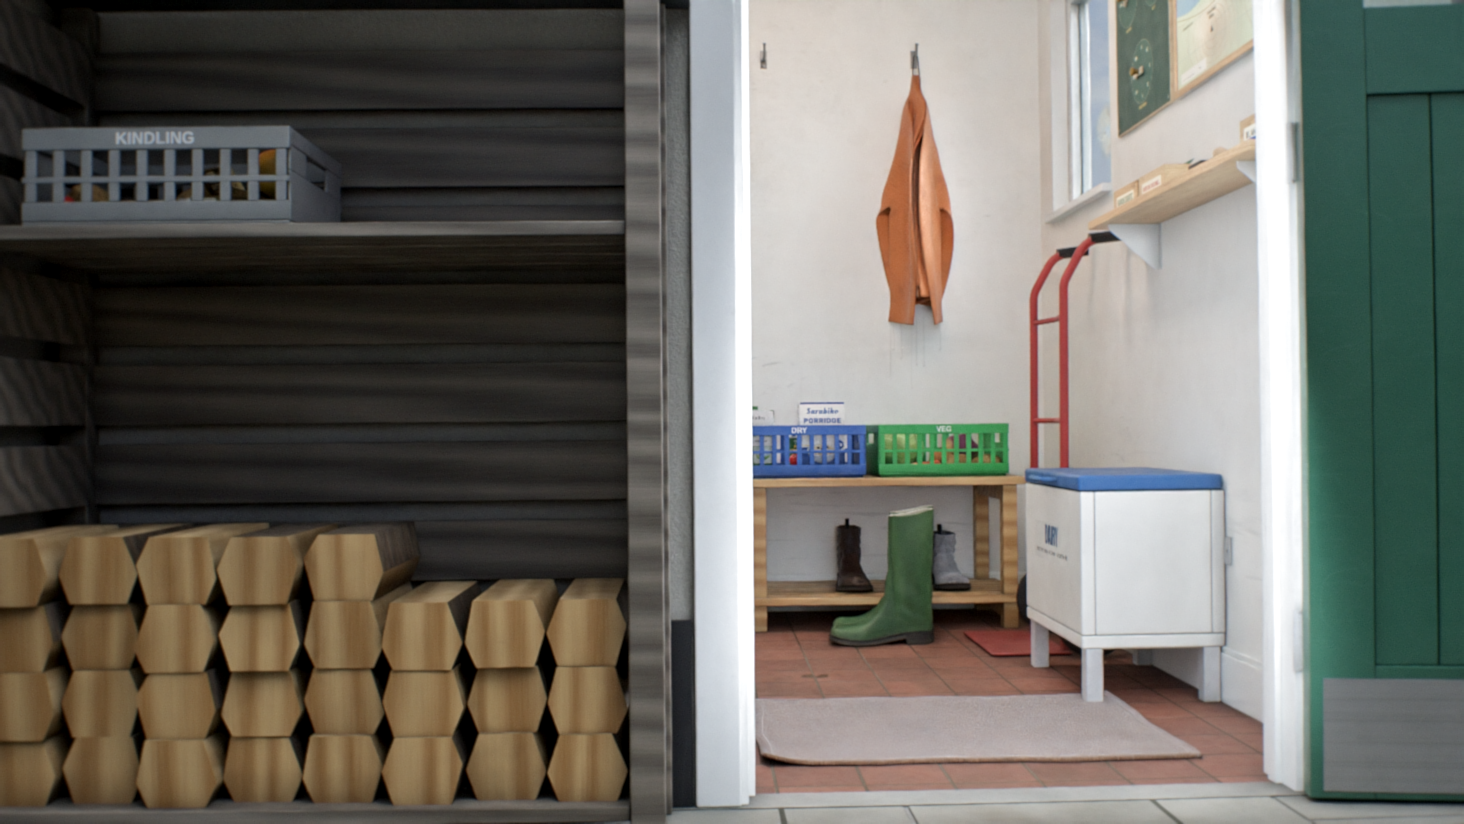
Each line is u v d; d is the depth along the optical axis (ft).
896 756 7.794
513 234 5.560
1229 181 8.740
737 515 6.882
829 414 13.031
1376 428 6.784
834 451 12.946
